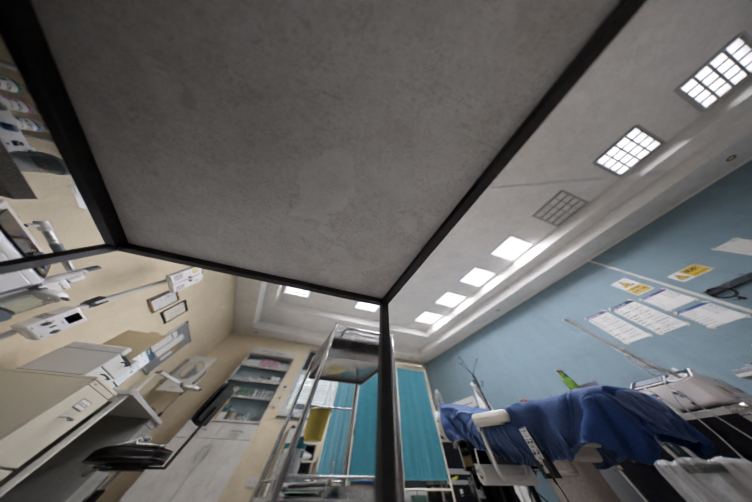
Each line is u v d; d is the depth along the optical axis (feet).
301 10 1.081
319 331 13.142
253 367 10.464
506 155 1.455
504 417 3.383
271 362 10.696
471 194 1.646
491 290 10.473
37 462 2.869
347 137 1.470
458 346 12.626
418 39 1.151
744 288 4.846
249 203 1.807
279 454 7.206
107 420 4.828
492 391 9.202
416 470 5.577
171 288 4.690
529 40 1.155
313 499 1.417
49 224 2.637
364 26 1.119
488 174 1.542
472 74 1.249
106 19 1.101
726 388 3.647
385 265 2.307
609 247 7.835
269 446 7.859
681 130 6.314
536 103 1.343
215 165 1.595
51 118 1.306
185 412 7.972
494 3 1.067
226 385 5.067
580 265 8.469
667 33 4.974
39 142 2.456
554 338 7.996
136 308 4.963
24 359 3.414
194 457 6.353
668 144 6.444
